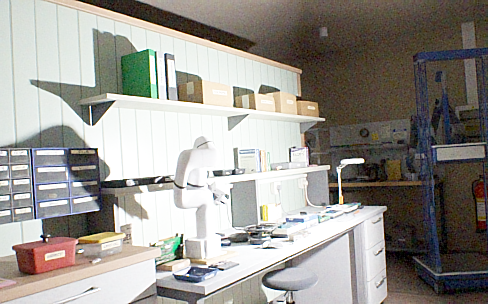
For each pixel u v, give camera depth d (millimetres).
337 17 3920
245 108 2638
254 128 2883
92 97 1703
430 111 4539
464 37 4281
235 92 2722
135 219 1985
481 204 4129
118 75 1951
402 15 3962
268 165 2683
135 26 2054
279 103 2831
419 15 3987
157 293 1541
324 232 2222
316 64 5299
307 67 5372
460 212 4391
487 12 3989
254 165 2576
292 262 3106
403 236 4269
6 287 1055
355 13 3835
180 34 2297
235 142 2690
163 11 3488
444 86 3571
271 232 2041
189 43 2378
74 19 1773
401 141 4564
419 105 4603
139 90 1895
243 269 1573
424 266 3497
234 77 2723
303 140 3482
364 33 4499
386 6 3691
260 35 4351
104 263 1281
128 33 2014
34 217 1437
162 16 3605
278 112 2837
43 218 1451
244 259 1730
